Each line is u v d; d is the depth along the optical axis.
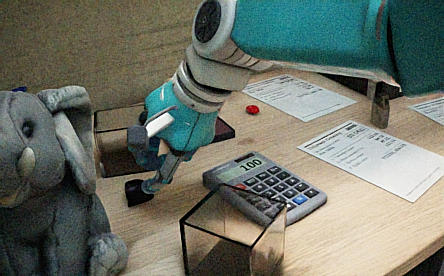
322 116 0.783
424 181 0.576
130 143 0.388
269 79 0.960
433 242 0.470
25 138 0.332
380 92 0.735
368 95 0.747
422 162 0.621
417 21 0.201
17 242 0.391
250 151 0.641
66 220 0.394
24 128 0.339
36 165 0.336
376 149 0.664
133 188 0.560
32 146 0.335
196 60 0.401
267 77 0.977
